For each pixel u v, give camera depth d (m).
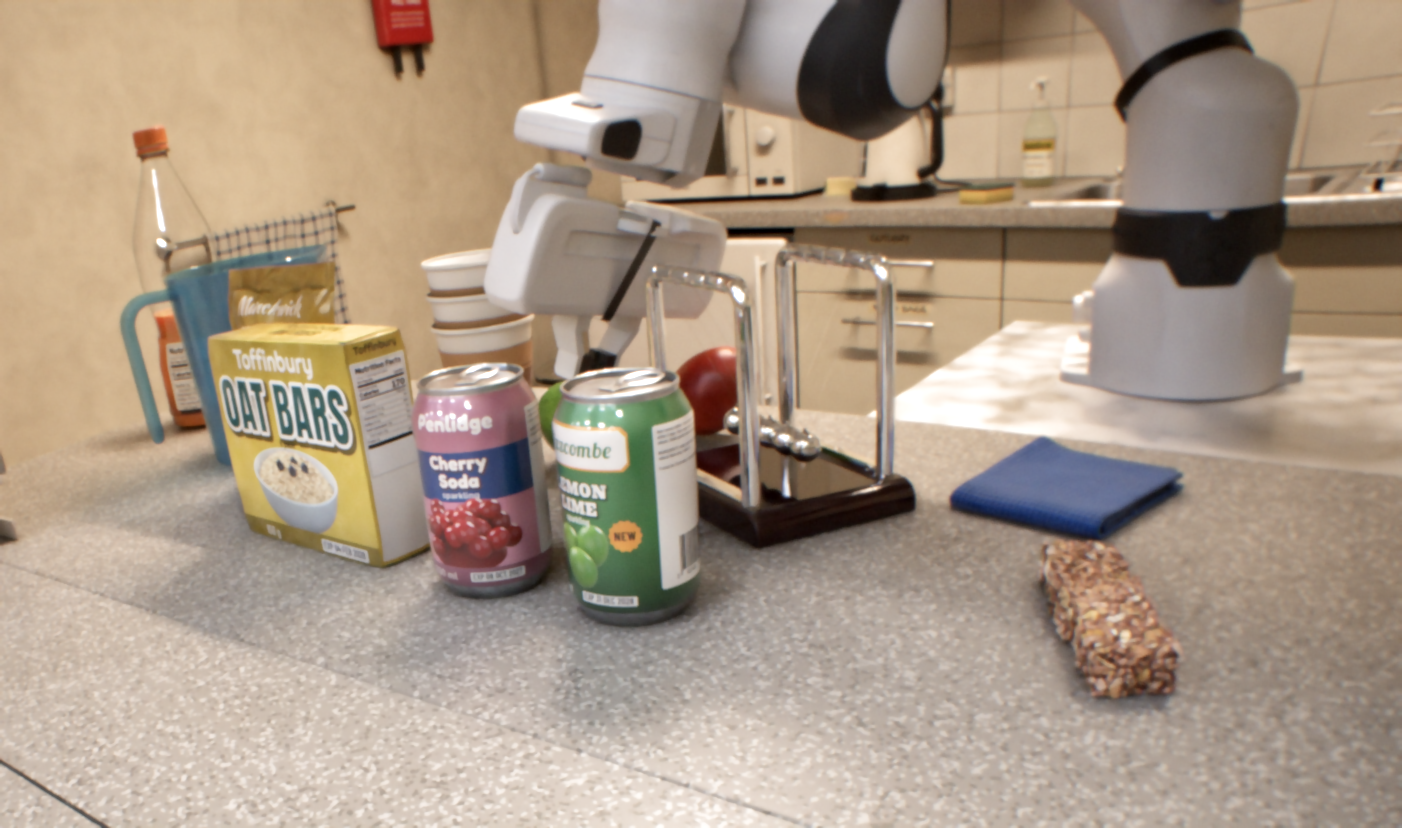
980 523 0.584
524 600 0.579
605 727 0.454
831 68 0.587
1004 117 2.294
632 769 0.425
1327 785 0.342
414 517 0.652
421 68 2.745
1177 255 0.736
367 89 2.671
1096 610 0.439
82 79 2.154
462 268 0.781
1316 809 0.333
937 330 2.115
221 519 0.787
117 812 0.454
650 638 0.519
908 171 2.098
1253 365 0.755
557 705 0.476
